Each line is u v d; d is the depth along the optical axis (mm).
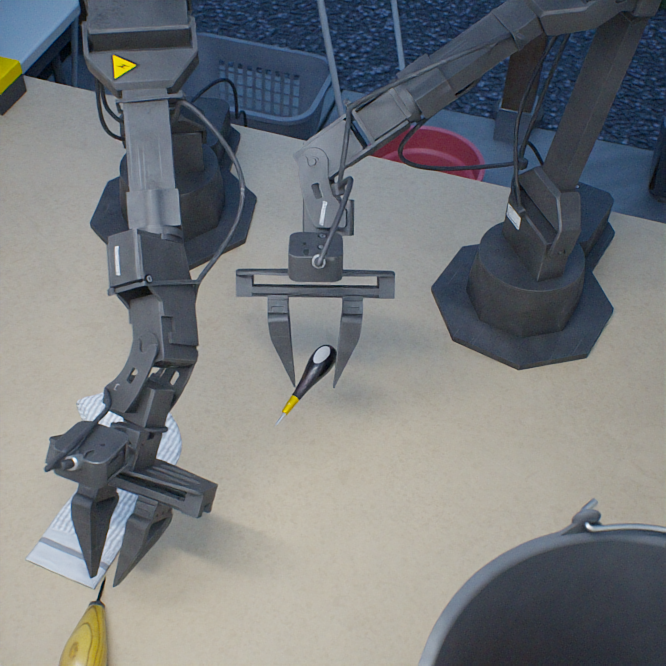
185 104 880
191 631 909
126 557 848
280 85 2855
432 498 1011
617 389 1113
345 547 971
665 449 1058
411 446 1054
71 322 1165
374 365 1130
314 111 2601
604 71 955
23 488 1009
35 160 1368
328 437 1060
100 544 876
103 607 911
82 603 926
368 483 1022
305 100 2859
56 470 763
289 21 3338
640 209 2706
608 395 1107
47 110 1447
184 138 1190
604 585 724
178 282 847
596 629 768
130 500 997
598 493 1019
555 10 855
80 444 763
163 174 869
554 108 3029
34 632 906
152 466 857
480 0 3455
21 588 935
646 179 2794
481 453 1050
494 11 895
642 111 3027
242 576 948
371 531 984
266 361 1130
